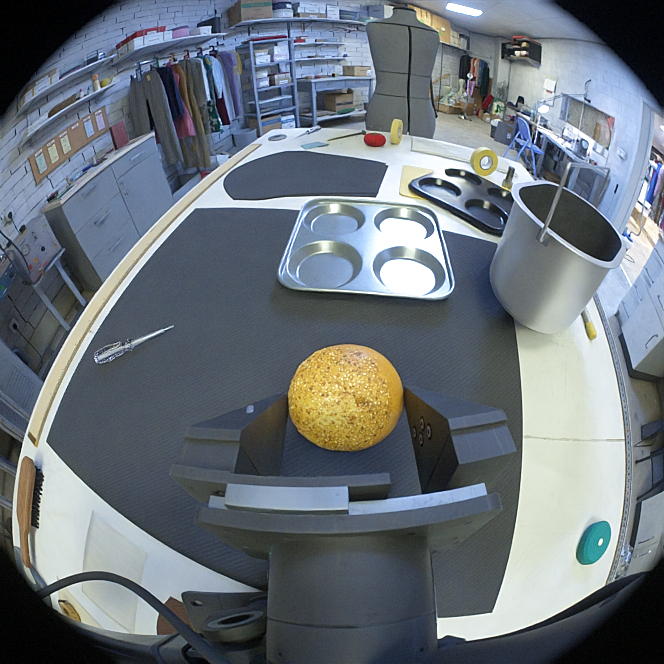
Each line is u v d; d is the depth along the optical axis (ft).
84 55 1.828
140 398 1.000
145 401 0.994
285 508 0.258
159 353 1.128
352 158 2.241
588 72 3.650
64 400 0.962
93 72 2.695
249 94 9.653
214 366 1.089
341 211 1.674
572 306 0.793
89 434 0.882
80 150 4.116
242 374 1.068
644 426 3.032
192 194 1.971
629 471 0.661
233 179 2.092
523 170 2.417
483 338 1.131
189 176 8.425
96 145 4.589
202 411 0.978
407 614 0.174
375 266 1.342
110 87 3.564
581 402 0.920
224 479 0.284
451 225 1.620
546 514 0.683
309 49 9.177
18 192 2.618
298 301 1.271
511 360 1.062
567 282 0.731
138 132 5.564
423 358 1.089
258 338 1.163
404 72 2.697
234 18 5.528
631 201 4.822
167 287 1.367
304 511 0.260
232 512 0.252
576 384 0.973
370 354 0.613
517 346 1.100
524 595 0.498
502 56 11.054
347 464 0.870
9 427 1.587
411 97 3.328
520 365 1.052
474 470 0.307
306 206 1.641
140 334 1.192
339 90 12.133
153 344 1.157
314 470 0.861
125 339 1.176
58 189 3.692
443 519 0.232
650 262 3.257
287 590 0.210
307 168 2.122
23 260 2.790
